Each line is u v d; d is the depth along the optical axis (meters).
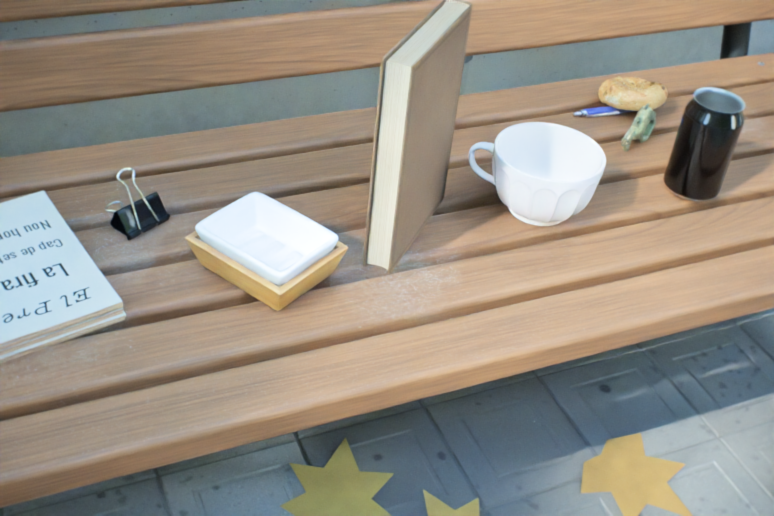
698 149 1.073
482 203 1.098
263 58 1.122
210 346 0.866
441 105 0.946
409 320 0.929
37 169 1.057
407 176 0.915
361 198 1.067
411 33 0.877
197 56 1.091
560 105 1.277
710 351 1.608
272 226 0.963
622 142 1.176
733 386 1.544
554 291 0.991
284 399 0.824
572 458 1.398
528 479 1.360
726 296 0.988
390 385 0.853
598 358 1.569
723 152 1.072
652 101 1.230
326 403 0.832
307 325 0.899
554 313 0.943
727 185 1.155
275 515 1.276
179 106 1.395
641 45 1.681
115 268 0.950
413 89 0.846
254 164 1.102
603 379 1.533
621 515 1.325
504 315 0.934
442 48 0.888
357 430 1.403
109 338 0.863
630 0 1.297
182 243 0.978
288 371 0.850
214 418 0.801
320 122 1.187
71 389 0.815
